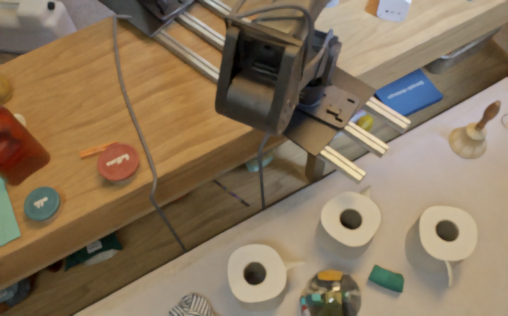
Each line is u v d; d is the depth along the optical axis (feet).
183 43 3.226
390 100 4.730
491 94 3.490
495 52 5.018
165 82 3.081
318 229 2.929
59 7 5.910
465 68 4.945
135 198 2.856
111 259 4.244
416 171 3.228
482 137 3.117
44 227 2.662
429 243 2.669
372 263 2.958
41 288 4.165
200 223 4.343
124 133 2.918
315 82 2.600
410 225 3.054
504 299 2.799
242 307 2.850
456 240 2.665
